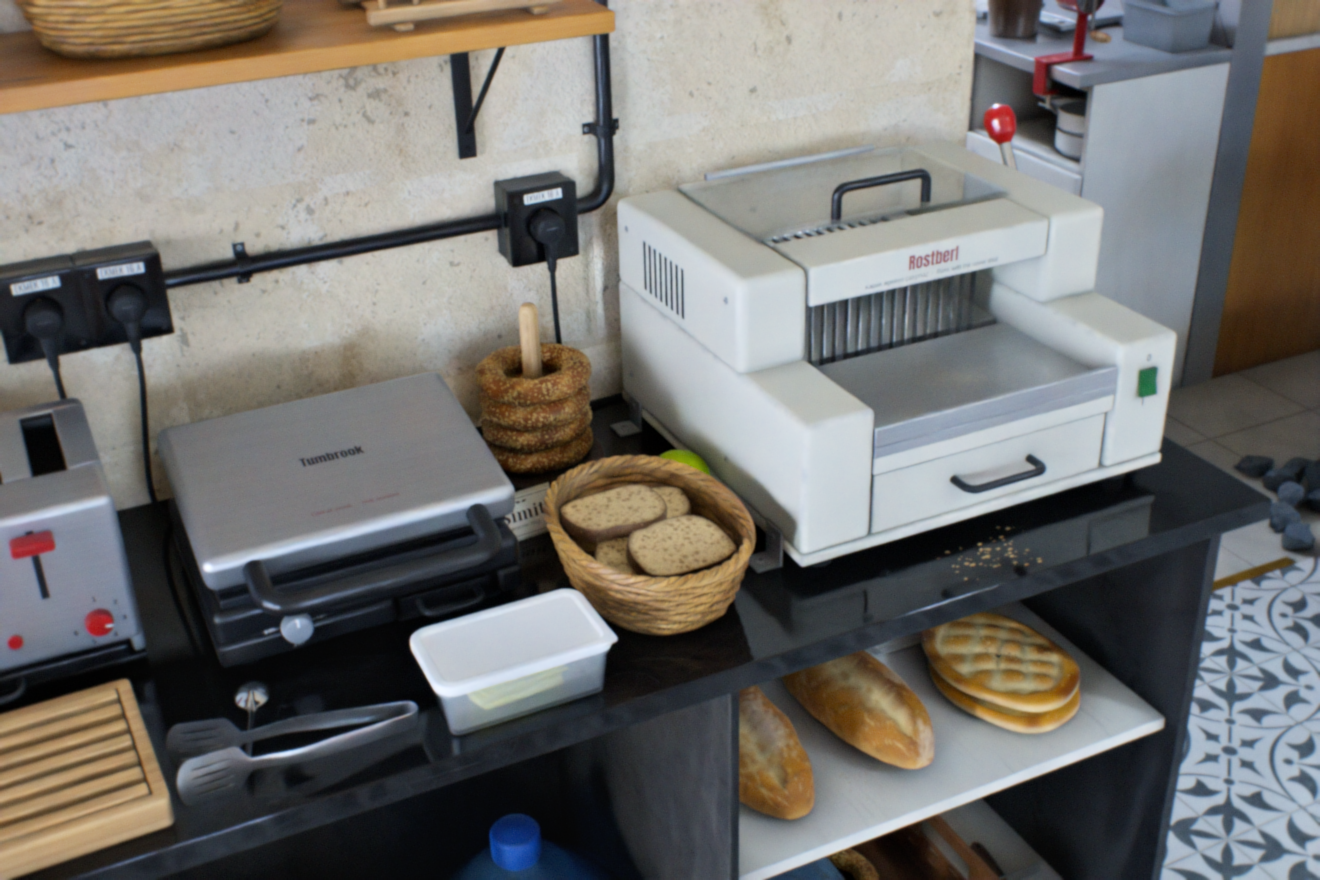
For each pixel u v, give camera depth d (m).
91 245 1.603
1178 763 1.938
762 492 1.598
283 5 1.556
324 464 1.506
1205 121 3.557
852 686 1.871
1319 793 2.539
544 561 1.616
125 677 1.452
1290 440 3.642
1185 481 1.731
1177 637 1.868
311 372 1.775
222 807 1.284
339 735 1.365
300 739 1.362
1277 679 2.817
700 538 1.510
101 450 1.705
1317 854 2.413
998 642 2.004
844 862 2.225
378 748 1.347
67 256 1.584
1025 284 1.749
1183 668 1.870
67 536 1.372
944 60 1.983
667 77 1.818
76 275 1.555
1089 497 1.705
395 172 1.719
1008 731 1.904
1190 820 2.490
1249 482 3.469
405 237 1.730
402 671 1.448
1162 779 1.957
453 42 1.435
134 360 1.676
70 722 1.341
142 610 1.553
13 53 1.397
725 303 1.573
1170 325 3.796
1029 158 3.597
